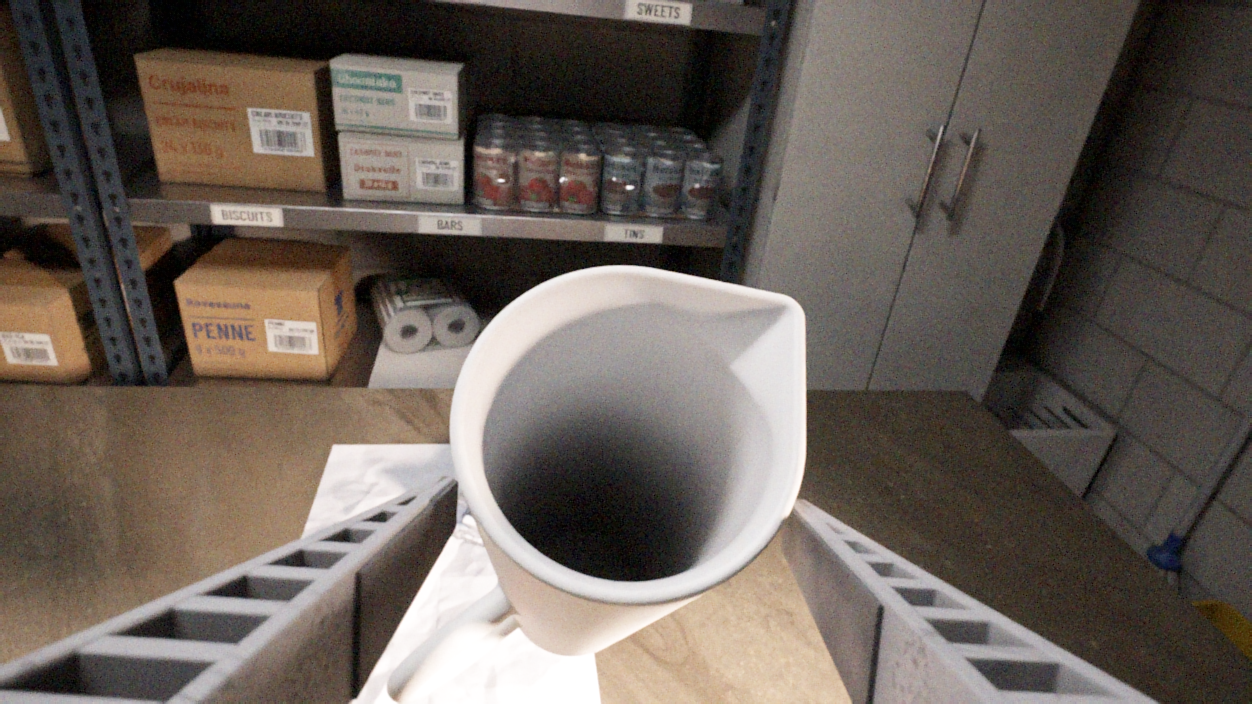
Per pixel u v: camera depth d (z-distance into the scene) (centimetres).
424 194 126.8
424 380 145.6
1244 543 152.8
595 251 180.9
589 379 22.4
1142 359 178.2
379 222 122.8
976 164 131.6
